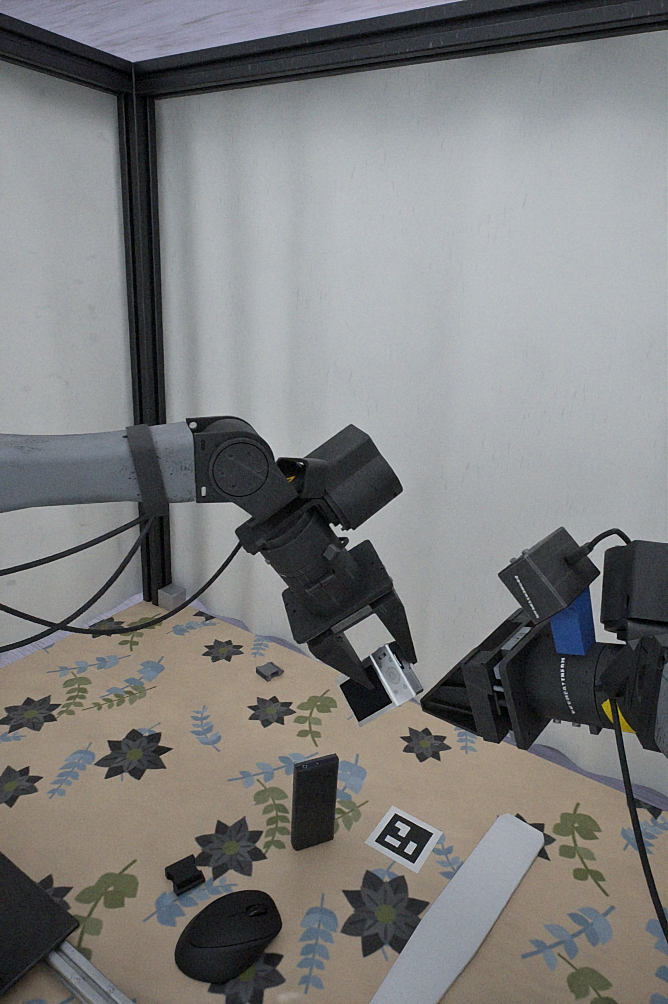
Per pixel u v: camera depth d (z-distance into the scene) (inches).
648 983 23.32
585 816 30.57
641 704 14.66
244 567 44.16
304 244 34.91
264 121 34.41
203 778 31.60
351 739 34.82
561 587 17.70
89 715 35.56
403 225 31.98
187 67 34.26
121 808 29.59
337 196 32.96
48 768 31.69
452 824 29.71
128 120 37.45
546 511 31.24
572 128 26.58
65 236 37.27
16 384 36.66
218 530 44.51
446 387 32.34
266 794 30.83
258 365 38.63
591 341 28.35
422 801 30.93
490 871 27.08
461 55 27.35
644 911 26.03
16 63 31.87
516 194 28.44
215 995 22.17
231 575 45.28
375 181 31.95
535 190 28.11
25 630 41.35
